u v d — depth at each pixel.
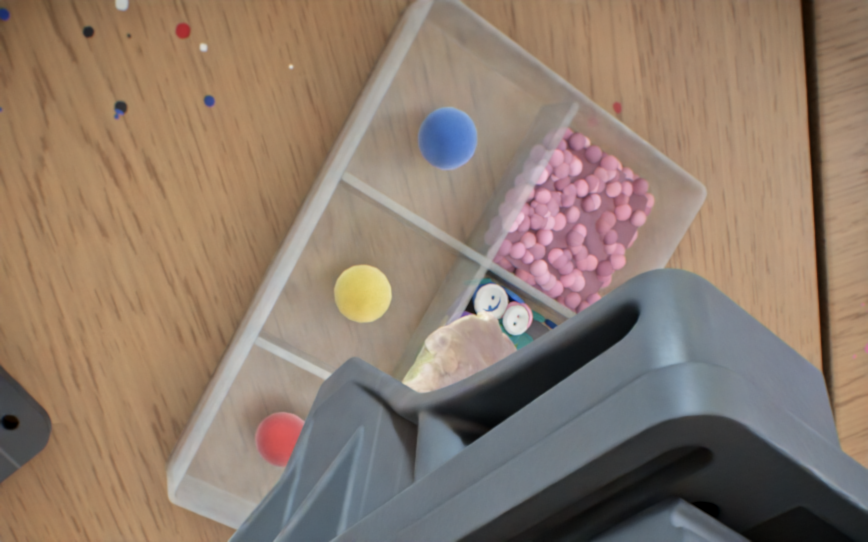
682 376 0.063
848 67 0.377
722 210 0.383
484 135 0.344
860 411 0.441
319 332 0.352
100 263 0.322
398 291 0.356
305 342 0.352
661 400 0.062
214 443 0.356
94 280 0.323
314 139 0.328
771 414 0.064
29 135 0.302
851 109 0.384
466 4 0.326
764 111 0.373
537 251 0.346
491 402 0.091
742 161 0.378
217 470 0.360
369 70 0.325
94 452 0.344
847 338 0.424
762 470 0.065
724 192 0.380
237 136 0.320
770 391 0.069
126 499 0.354
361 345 0.359
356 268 0.330
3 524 0.344
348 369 0.173
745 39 0.360
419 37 0.326
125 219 0.319
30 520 0.346
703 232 0.384
